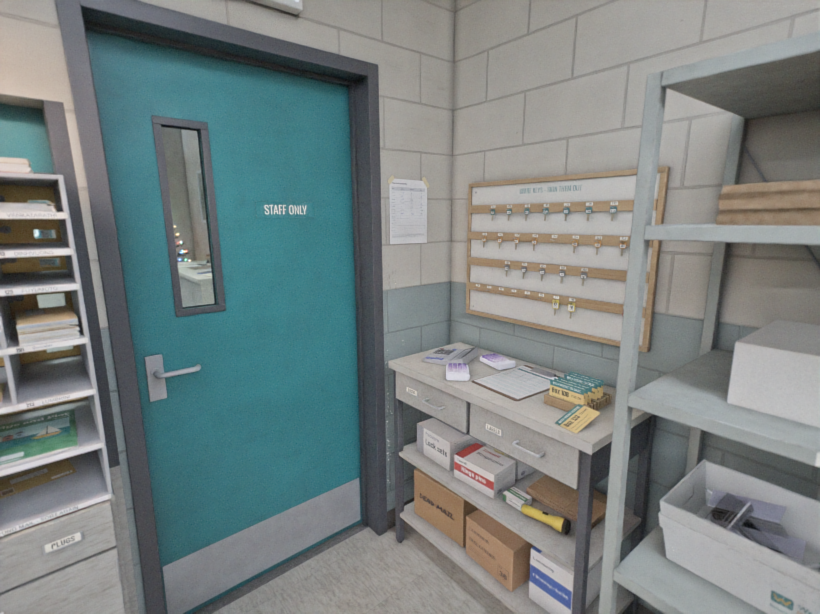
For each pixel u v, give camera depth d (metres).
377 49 1.765
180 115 1.471
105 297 1.307
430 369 1.830
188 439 1.642
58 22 1.172
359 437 2.150
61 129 1.203
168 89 1.440
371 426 2.078
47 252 1.044
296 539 2.007
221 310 1.641
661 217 1.418
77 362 1.348
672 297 1.444
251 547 1.871
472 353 1.932
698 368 1.187
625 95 1.476
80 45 1.195
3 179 1.075
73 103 1.203
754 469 1.340
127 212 1.419
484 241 1.979
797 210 0.786
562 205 1.670
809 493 1.252
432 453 1.941
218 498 1.749
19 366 1.284
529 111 1.756
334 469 2.084
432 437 1.926
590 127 1.578
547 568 1.545
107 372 1.349
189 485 1.670
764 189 0.813
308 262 1.839
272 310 1.771
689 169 1.362
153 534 1.494
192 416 1.638
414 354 2.028
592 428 1.322
